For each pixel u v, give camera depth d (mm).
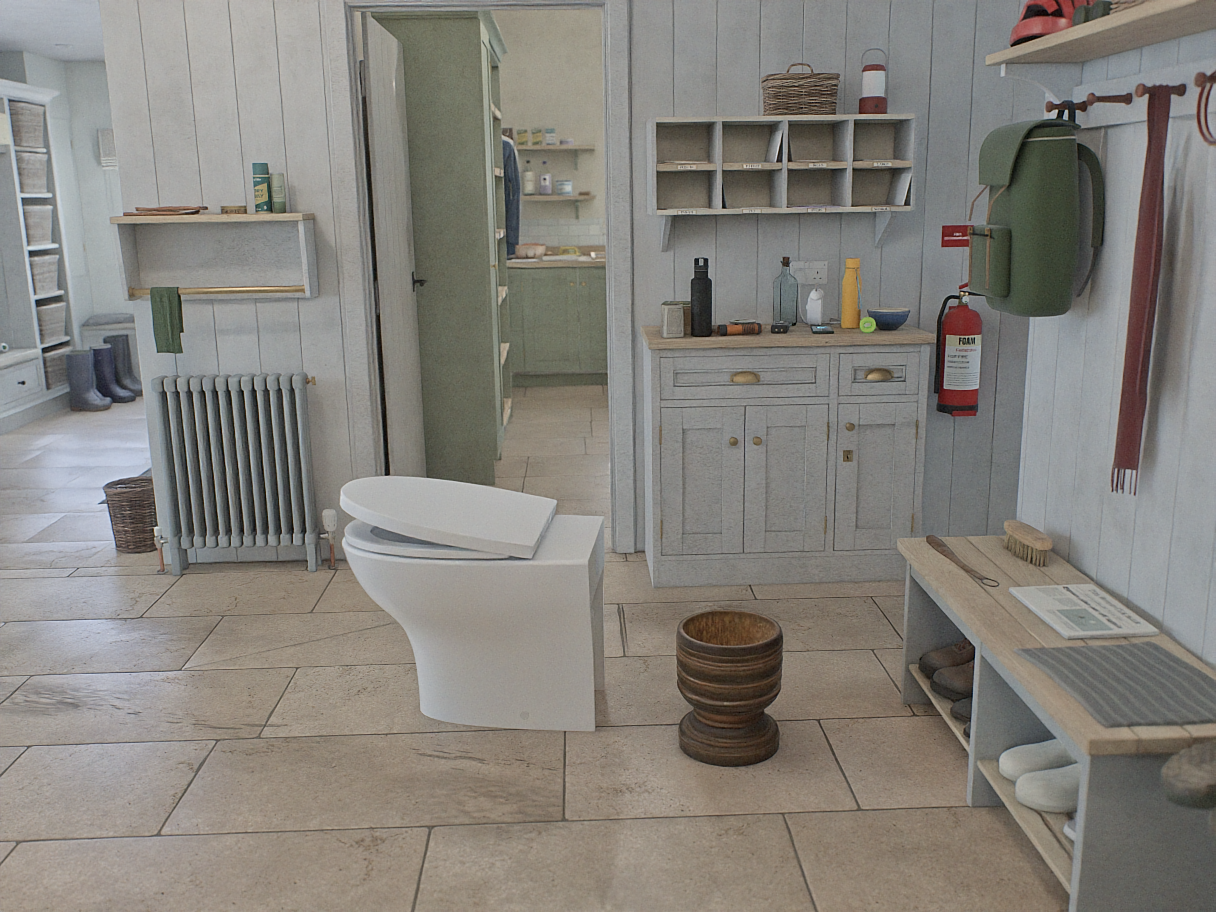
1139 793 1977
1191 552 2285
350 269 4117
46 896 2293
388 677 3310
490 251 5281
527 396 7860
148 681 3309
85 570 4312
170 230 4059
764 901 2241
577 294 8043
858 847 2419
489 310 5289
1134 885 2019
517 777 2732
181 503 4166
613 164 4071
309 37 3947
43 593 4065
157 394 4071
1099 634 2339
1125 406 2403
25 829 2540
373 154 4171
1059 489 2902
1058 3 2470
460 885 2309
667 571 4013
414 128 5087
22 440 6673
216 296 4119
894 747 2849
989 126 4115
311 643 3572
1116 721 1965
